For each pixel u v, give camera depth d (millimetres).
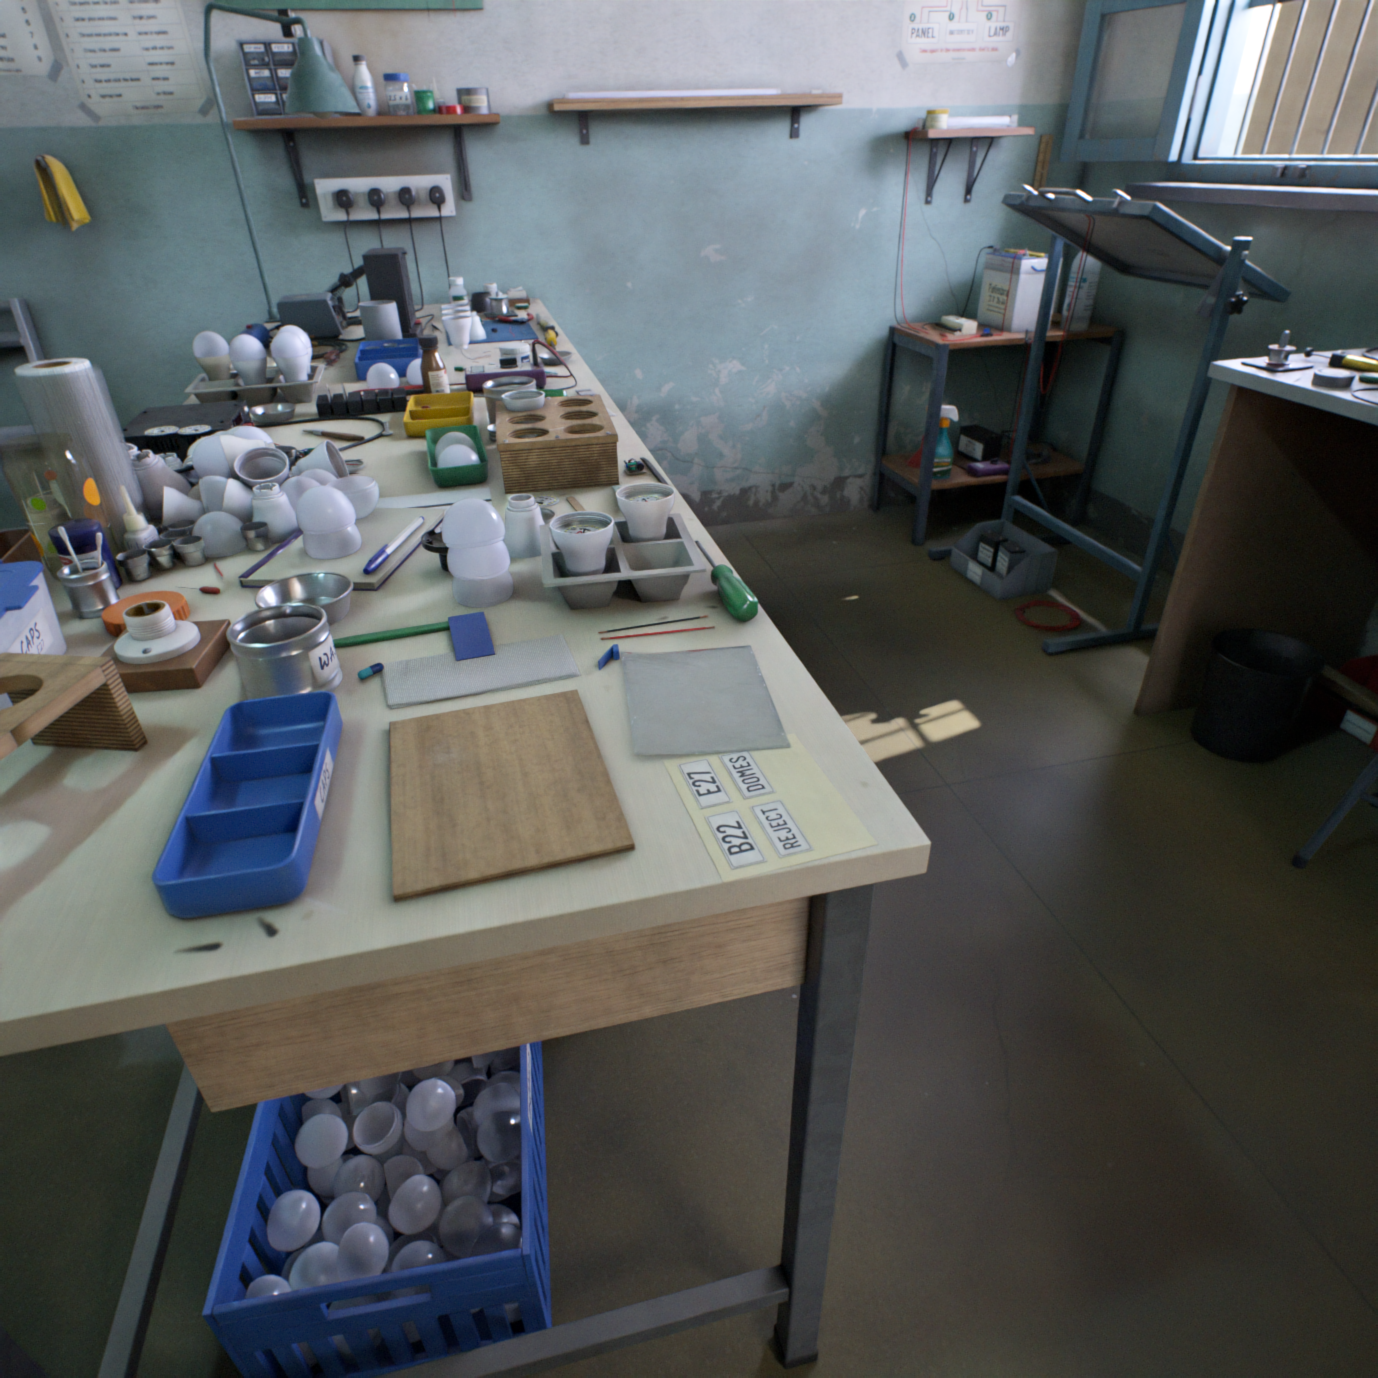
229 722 613
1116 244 2184
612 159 2400
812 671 2179
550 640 747
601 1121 1185
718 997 631
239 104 2155
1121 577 2593
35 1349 974
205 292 2338
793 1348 918
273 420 1395
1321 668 1719
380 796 575
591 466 1077
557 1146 1157
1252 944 1412
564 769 584
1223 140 2394
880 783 572
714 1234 1058
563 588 778
